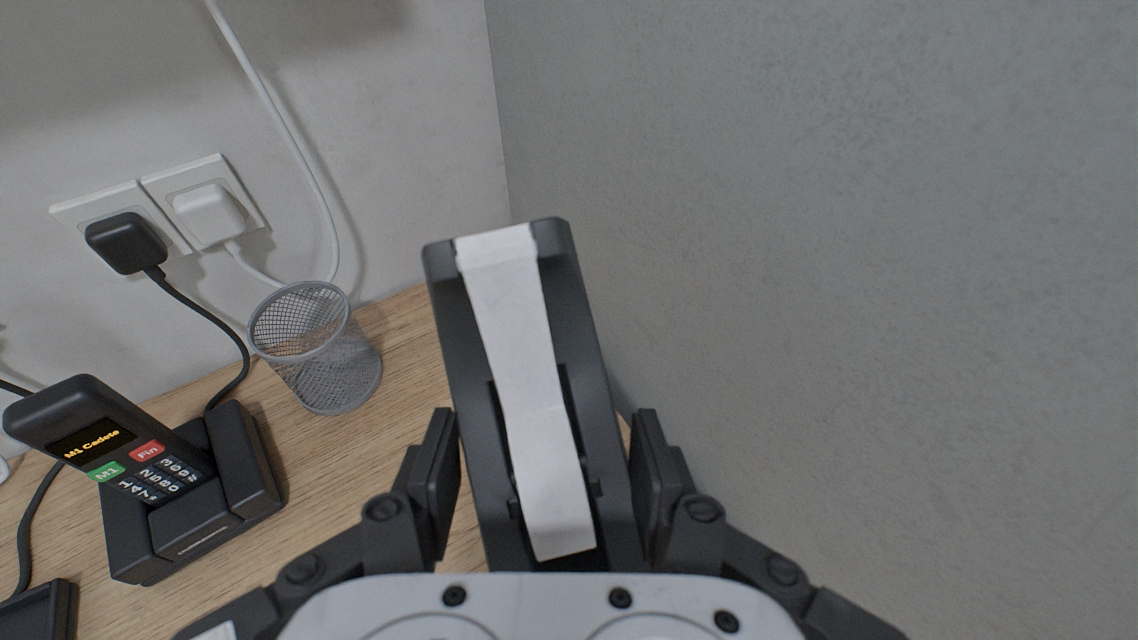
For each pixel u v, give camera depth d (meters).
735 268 0.270
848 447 0.252
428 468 0.141
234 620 0.110
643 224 0.332
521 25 0.363
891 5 0.154
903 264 0.186
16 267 0.373
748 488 0.359
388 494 0.135
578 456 0.178
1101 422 0.152
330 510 0.426
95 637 0.376
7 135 0.321
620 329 0.439
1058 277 0.146
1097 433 0.154
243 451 0.416
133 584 0.379
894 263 0.189
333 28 0.372
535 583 0.103
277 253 0.472
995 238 0.156
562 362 0.173
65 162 0.345
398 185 0.488
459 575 0.105
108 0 0.303
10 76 0.303
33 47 0.300
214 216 0.388
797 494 0.309
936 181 0.164
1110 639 0.177
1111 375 0.145
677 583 0.103
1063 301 0.147
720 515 0.131
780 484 0.321
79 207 0.359
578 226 0.425
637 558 0.172
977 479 0.196
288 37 0.361
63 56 0.309
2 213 0.347
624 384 0.487
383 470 0.446
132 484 0.366
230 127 0.381
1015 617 0.208
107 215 0.371
